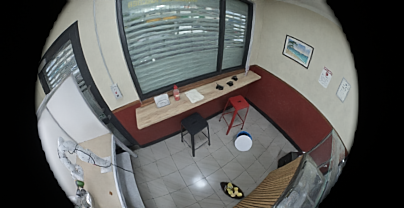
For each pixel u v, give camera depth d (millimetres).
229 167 1333
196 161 1447
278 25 1010
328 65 459
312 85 852
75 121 547
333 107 474
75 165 238
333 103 473
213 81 1463
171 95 1229
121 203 355
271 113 1844
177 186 1117
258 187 867
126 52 741
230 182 1138
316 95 807
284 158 1064
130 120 1130
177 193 1026
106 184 445
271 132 1730
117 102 906
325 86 604
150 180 1140
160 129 1527
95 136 816
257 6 977
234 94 2063
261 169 1203
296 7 502
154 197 924
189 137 1794
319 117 775
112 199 346
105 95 778
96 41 461
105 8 330
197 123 1260
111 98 838
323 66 559
